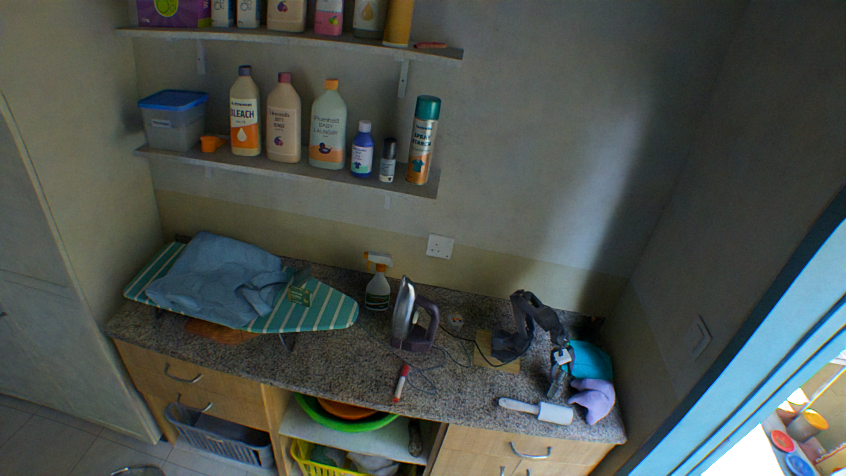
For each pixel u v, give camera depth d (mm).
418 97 1030
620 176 1190
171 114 1154
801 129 680
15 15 759
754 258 776
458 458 1302
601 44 989
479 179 1261
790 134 706
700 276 974
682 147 1106
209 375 1225
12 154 838
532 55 1036
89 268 1140
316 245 1474
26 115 827
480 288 1492
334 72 1127
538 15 974
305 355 1239
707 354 881
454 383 1238
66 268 1046
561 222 1305
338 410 1495
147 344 1153
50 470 1501
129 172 1258
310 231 1443
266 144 1139
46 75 853
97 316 1205
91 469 1543
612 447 1193
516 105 1120
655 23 931
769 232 739
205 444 1602
